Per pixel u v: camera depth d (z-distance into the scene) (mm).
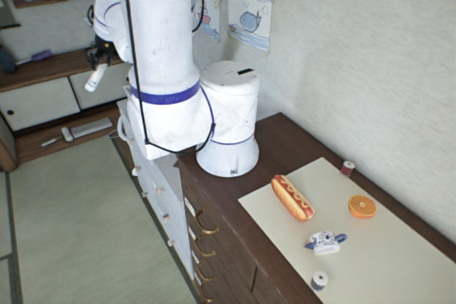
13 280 1681
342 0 738
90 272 1726
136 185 2236
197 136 714
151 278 1705
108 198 2141
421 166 715
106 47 960
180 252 1644
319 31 835
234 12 1150
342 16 755
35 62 2679
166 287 1667
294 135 1012
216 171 856
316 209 777
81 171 2340
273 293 658
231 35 1226
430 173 701
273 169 890
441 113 632
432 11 578
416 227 739
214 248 964
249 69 755
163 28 516
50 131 2720
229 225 743
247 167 864
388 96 725
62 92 2649
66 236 1902
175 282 1689
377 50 707
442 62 596
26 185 2224
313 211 722
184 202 1101
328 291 617
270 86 1125
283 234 720
